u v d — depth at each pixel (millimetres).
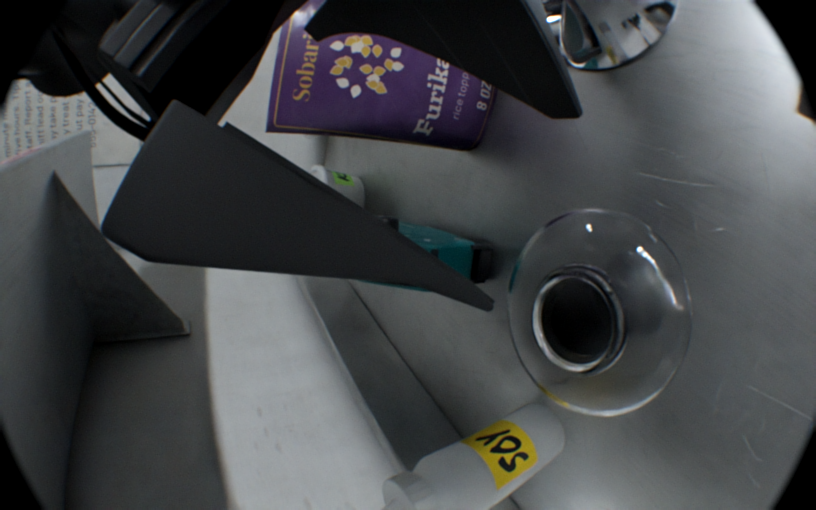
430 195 373
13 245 145
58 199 228
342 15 96
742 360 117
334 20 102
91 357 299
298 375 411
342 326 486
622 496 178
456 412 358
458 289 68
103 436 224
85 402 243
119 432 239
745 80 96
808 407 73
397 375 421
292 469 289
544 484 246
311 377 415
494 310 301
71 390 226
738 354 119
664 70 140
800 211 83
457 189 333
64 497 143
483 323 315
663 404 161
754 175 106
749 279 115
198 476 242
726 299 128
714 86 114
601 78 182
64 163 235
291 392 383
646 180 169
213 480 245
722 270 130
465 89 251
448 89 245
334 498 272
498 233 290
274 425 331
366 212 51
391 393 390
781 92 78
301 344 466
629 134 174
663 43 134
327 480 289
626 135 176
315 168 498
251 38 70
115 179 462
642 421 174
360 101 225
